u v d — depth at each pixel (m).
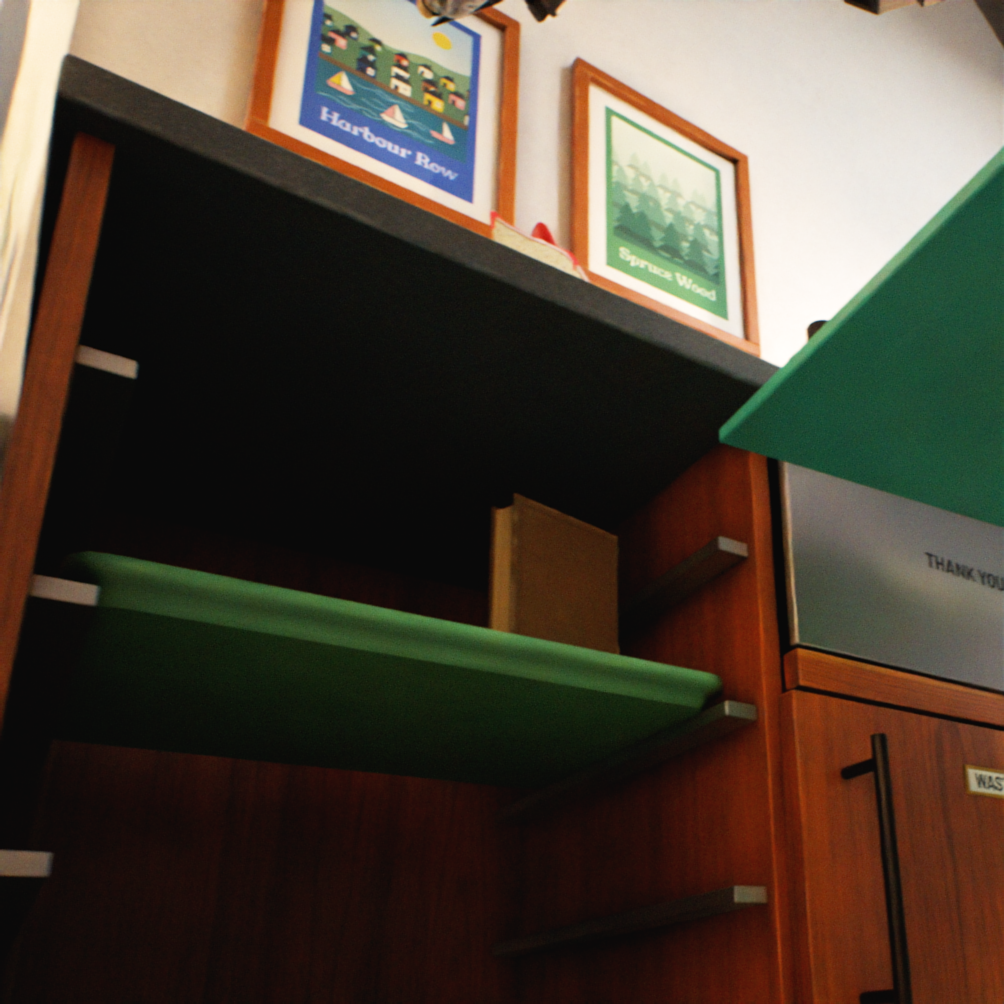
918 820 0.777
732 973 0.722
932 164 2.064
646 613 0.883
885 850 0.689
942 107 2.164
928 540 0.895
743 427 0.692
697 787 0.796
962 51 2.305
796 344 1.617
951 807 0.805
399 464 0.857
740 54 1.758
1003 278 0.566
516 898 1.026
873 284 0.572
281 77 1.159
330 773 0.949
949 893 0.774
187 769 0.876
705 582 0.829
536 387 0.767
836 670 0.770
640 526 0.942
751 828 0.731
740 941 0.720
